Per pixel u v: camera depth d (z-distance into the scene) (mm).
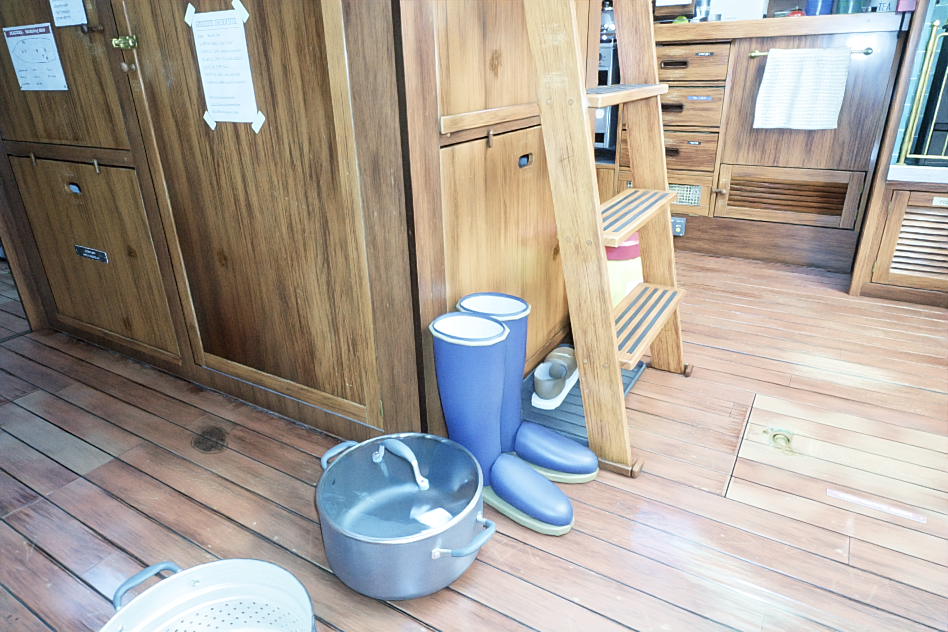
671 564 1004
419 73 980
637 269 1651
